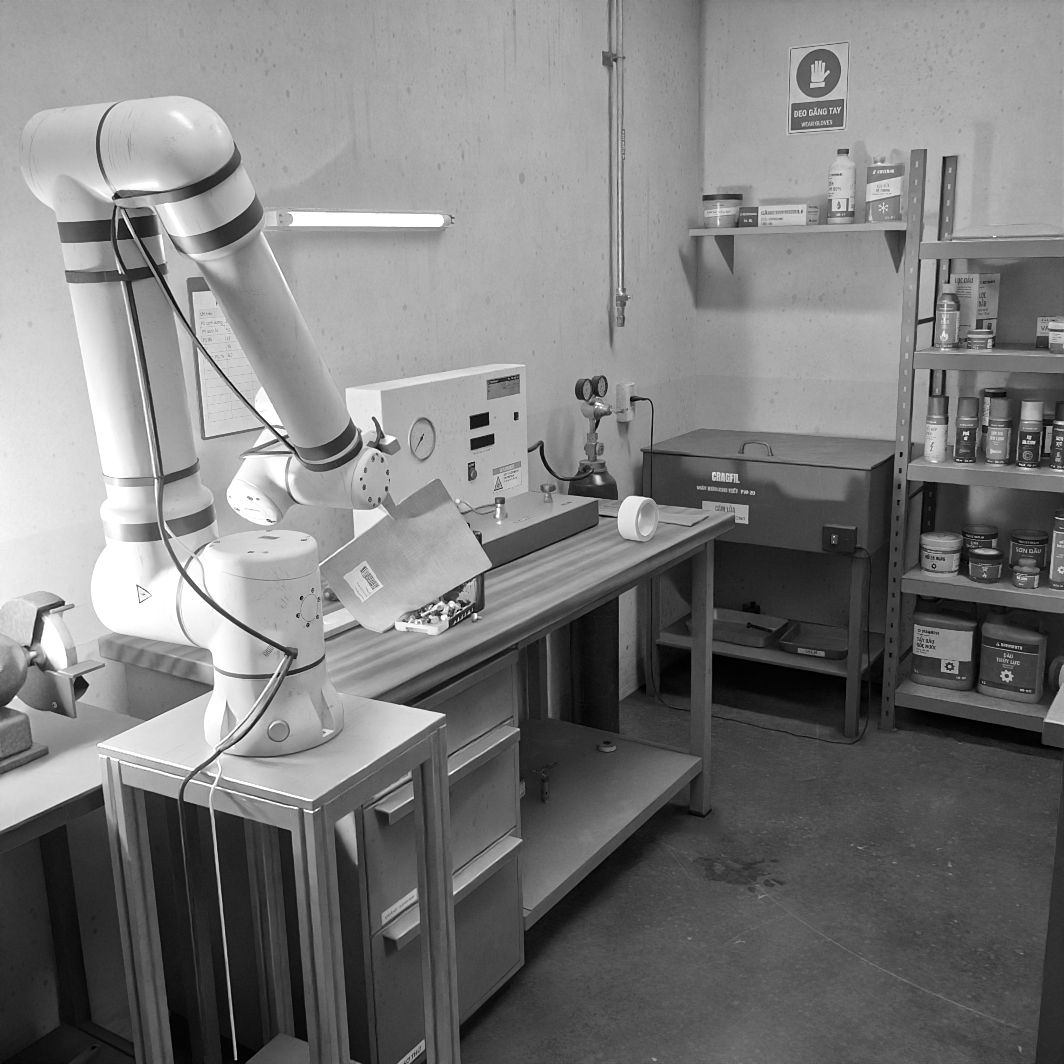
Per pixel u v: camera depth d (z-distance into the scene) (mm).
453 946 1822
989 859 2963
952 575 3620
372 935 2014
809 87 3847
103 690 2195
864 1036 2315
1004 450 3453
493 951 2357
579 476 3318
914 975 2503
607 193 3595
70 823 2165
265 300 1579
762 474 3667
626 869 2957
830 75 3803
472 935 2282
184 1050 2323
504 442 2913
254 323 1593
